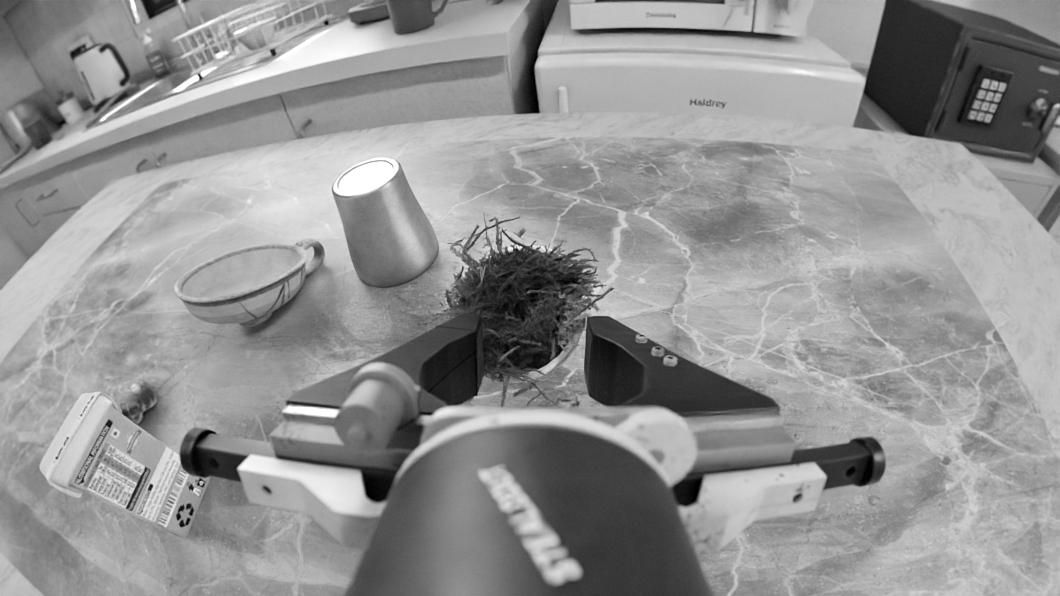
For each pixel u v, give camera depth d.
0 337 0.410
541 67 0.628
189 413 0.297
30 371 0.350
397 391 0.092
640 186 0.438
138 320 0.387
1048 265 0.297
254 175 0.586
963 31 0.468
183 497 0.227
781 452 0.088
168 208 0.571
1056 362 0.227
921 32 0.570
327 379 0.112
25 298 0.473
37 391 0.326
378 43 0.663
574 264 0.180
